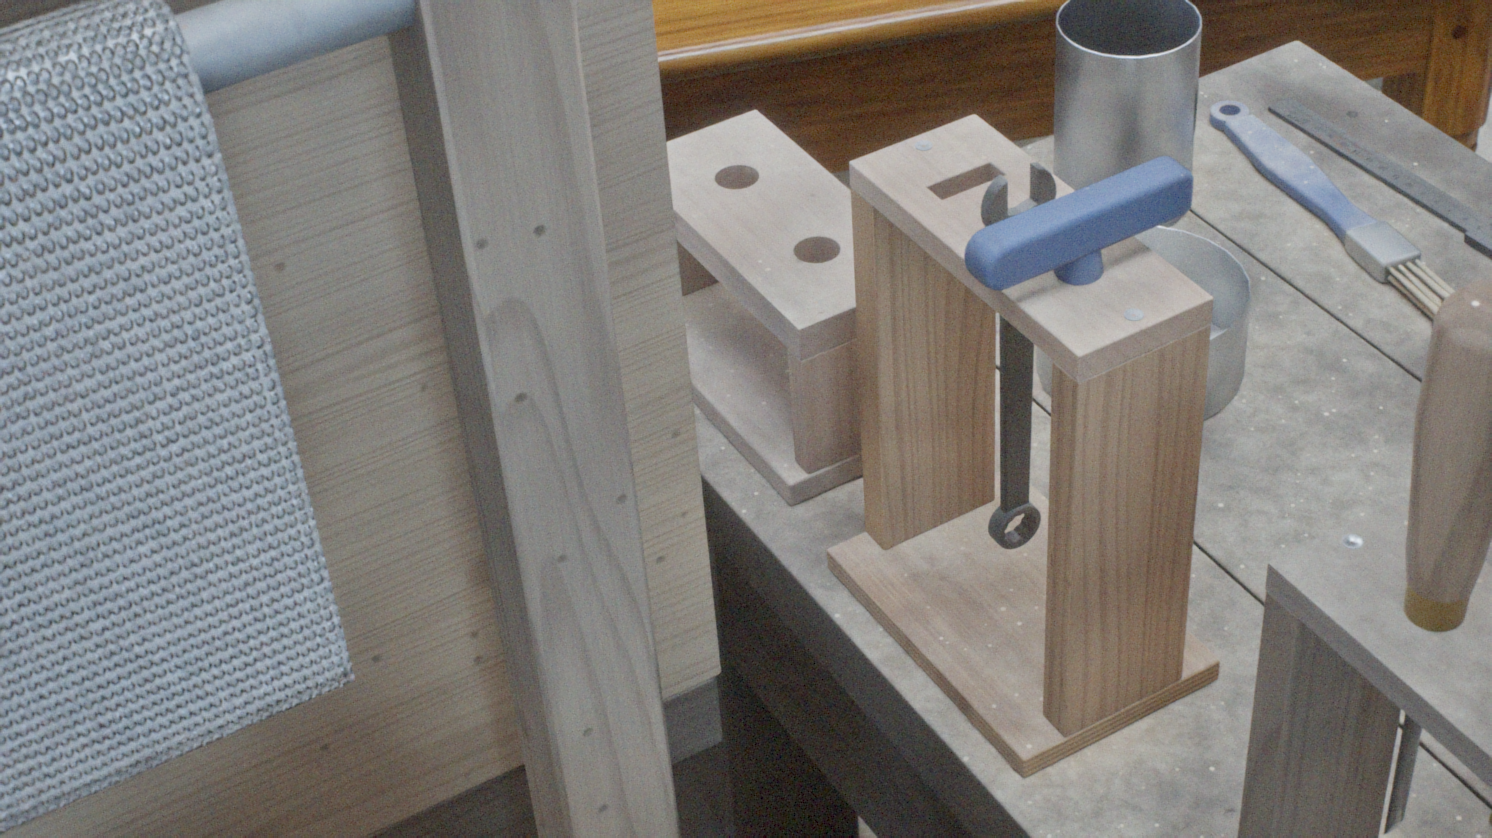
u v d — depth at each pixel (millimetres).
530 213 673
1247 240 1209
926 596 1004
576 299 700
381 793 911
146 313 616
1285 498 1056
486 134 650
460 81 636
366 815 913
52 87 586
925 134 923
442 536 853
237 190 728
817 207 1080
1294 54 1346
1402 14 1735
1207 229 1219
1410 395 1106
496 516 753
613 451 743
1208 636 993
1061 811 924
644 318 846
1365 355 1132
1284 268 1189
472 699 908
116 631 666
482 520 771
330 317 774
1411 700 710
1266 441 1087
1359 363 1127
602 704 806
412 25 632
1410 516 705
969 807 959
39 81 578
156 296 674
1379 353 1132
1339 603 737
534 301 692
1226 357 1084
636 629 794
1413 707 711
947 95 1691
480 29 630
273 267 751
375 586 850
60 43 583
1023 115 1717
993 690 959
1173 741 948
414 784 918
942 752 962
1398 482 1060
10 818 820
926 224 876
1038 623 988
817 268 1043
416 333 796
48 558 707
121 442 636
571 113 662
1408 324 1148
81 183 589
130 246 604
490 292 682
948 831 1027
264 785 875
